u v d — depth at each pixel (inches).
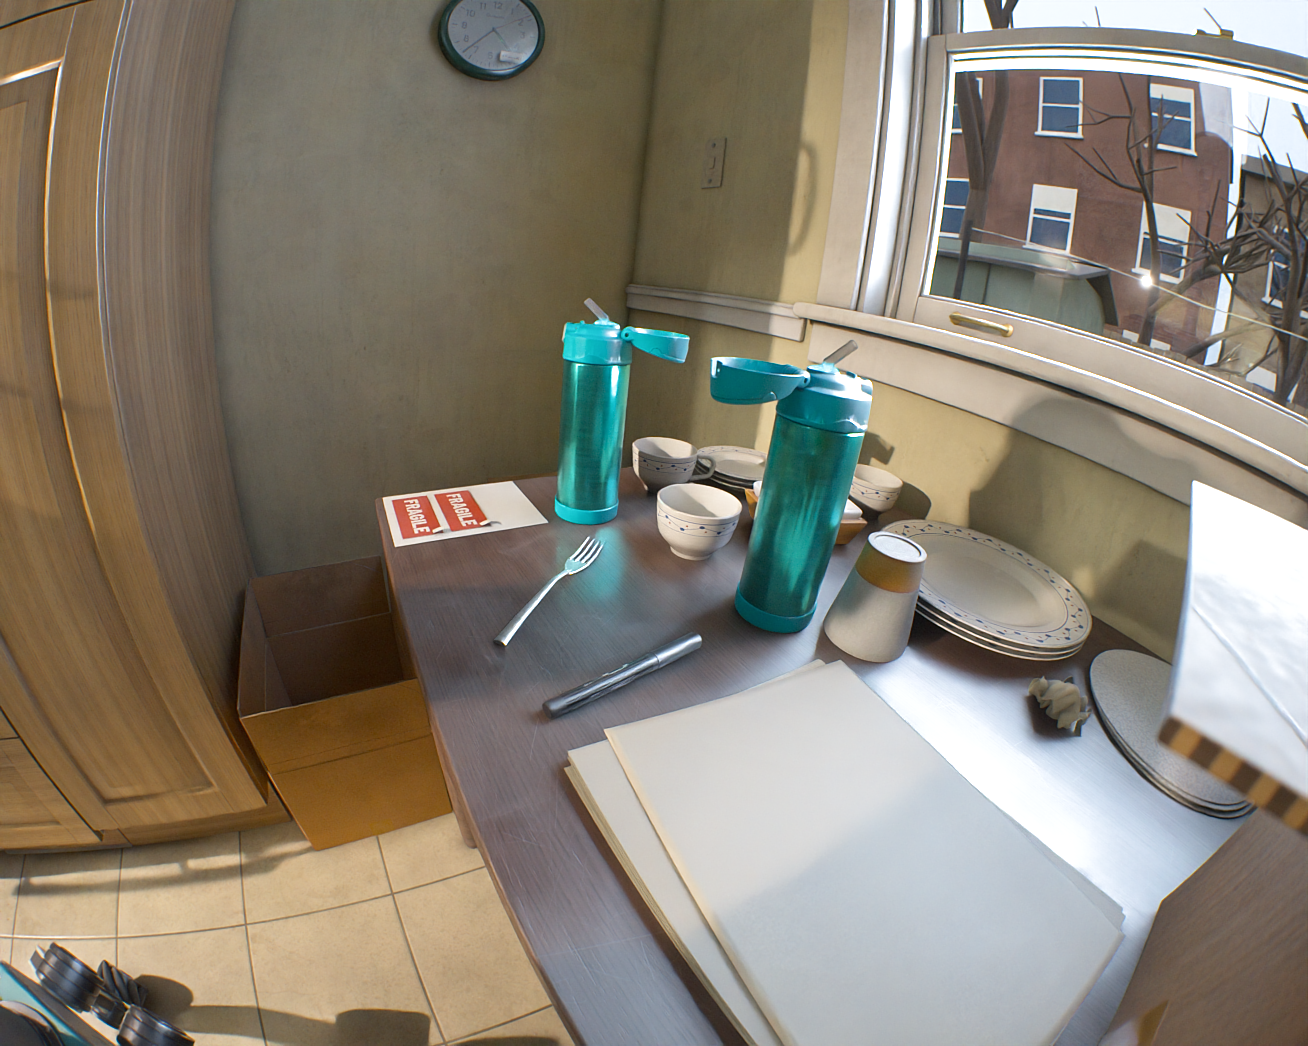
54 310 12.40
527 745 11.66
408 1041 20.12
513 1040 21.69
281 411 39.37
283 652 39.53
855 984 6.28
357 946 25.31
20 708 15.91
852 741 11.86
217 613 28.92
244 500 40.41
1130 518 17.65
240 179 28.93
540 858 8.97
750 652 15.77
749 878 8.43
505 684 13.46
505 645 14.93
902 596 14.92
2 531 13.61
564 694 12.73
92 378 14.72
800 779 10.74
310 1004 20.36
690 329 44.88
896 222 27.80
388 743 30.99
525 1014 23.50
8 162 7.84
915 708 13.67
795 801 10.17
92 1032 6.97
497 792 10.30
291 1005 19.79
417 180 36.81
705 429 45.41
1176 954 4.15
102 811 20.79
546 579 18.46
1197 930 4.08
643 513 24.45
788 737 11.95
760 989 6.35
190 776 24.36
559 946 7.31
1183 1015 2.59
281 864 29.22
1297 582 2.28
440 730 11.68
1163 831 8.22
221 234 30.16
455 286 43.01
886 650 15.45
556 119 39.81
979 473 24.79
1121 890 7.09
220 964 20.28
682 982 6.83
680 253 44.10
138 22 9.24
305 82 27.65
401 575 17.55
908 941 6.93
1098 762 11.06
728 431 42.81
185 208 22.91
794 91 28.98
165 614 20.56
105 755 20.27
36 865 18.32
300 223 33.44
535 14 32.33
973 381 23.63
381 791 32.45
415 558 18.70
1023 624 16.67
